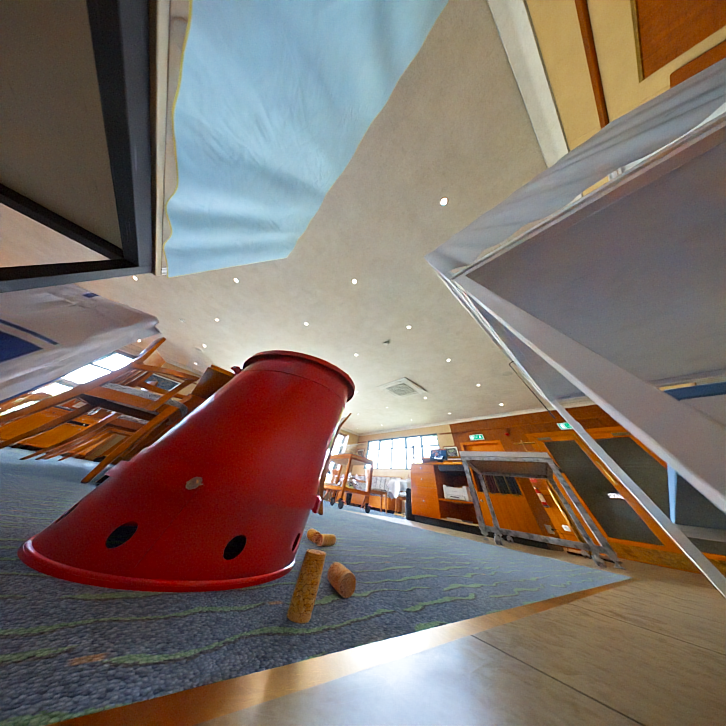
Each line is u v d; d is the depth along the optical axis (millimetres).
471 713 113
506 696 129
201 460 258
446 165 1641
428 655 154
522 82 1280
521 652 179
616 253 531
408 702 113
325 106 567
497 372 3724
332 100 574
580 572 737
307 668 123
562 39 1046
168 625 137
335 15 409
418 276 2443
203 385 1357
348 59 511
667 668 196
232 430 303
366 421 6979
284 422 343
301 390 411
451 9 1137
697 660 224
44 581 159
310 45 421
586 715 125
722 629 355
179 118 363
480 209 1838
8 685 87
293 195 804
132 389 996
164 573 181
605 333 734
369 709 105
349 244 2257
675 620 358
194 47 301
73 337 480
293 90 461
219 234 669
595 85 1057
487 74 1284
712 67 536
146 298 3489
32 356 423
